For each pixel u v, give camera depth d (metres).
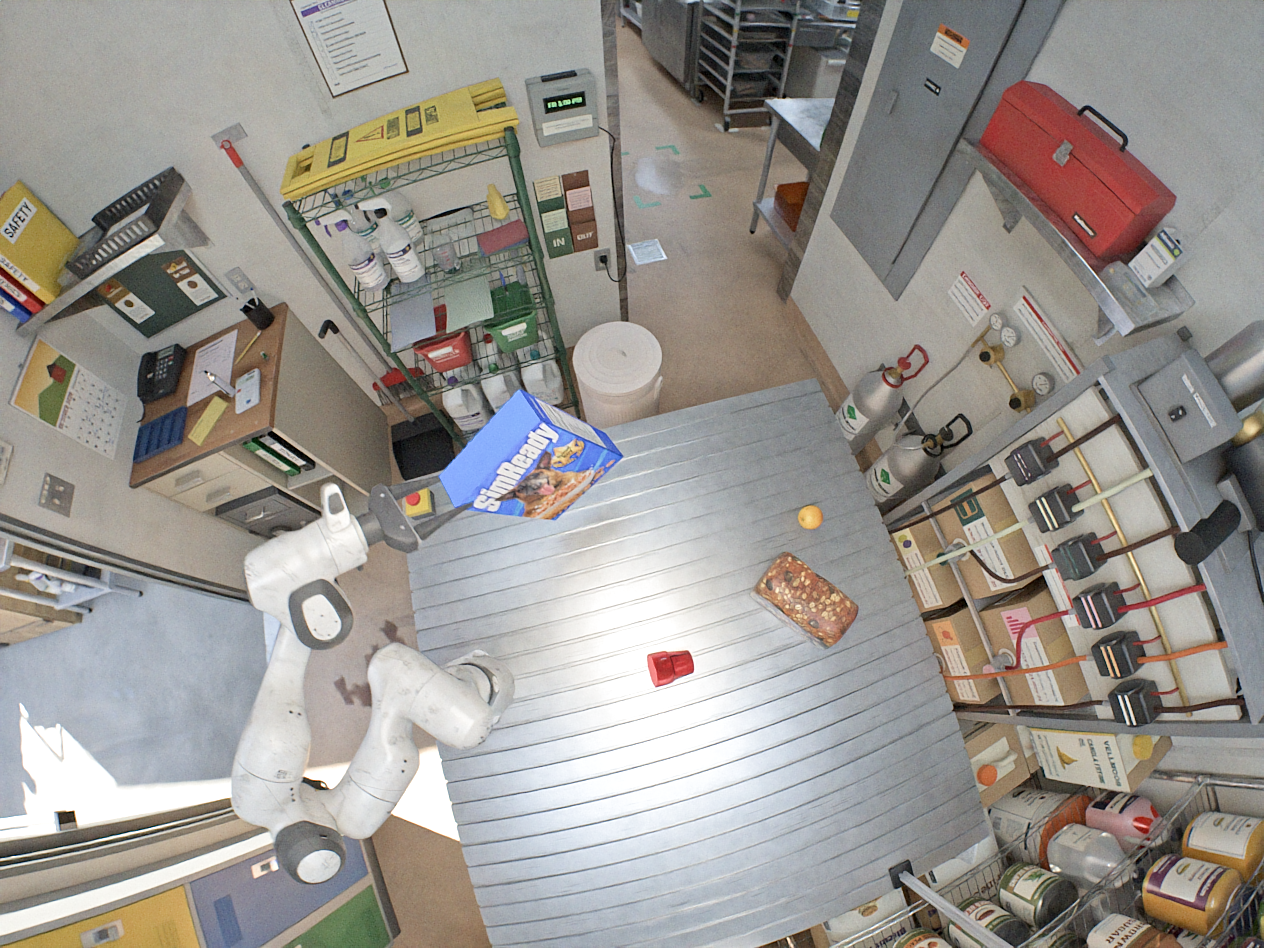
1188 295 0.619
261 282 1.325
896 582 1.141
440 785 1.595
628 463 1.273
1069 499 0.712
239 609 1.858
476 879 0.850
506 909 0.822
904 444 1.630
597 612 1.128
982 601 1.097
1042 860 0.869
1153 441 0.549
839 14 2.660
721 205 2.911
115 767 1.455
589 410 1.836
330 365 1.736
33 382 0.796
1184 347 0.640
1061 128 0.625
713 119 3.435
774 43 3.225
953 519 1.119
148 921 0.498
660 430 1.321
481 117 0.908
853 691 1.035
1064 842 0.836
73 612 1.717
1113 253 0.673
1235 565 0.443
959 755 0.940
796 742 0.982
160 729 1.577
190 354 1.357
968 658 1.158
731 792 0.941
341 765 1.602
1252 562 0.443
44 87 0.468
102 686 1.625
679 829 0.908
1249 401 0.444
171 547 1.299
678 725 1.008
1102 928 0.509
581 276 1.902
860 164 1.506
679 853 0.884
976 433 1.442
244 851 0.890
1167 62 0.450
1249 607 0.424
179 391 1.289
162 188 0.799
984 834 0.847
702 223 2.829
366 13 0.770
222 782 1.512
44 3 0.331
